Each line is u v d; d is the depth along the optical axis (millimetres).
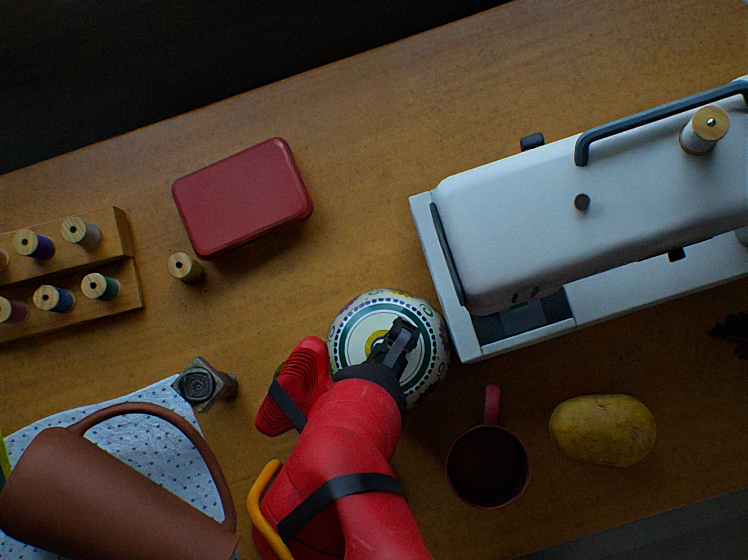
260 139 1195
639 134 857
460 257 867
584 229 855
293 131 1192
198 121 1204
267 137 1194
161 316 1189
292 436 1162
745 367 1121
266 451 1164
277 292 1178
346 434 727
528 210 860
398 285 1165
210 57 1523
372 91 1187
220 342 1179
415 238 1168
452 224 869
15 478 1065
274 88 1199
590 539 1838
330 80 1193
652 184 852
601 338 1139
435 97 1179
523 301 947
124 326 1192
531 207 860
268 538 708
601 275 1060
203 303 1185
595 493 1125
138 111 1648
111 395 1186
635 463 1124
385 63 1188
